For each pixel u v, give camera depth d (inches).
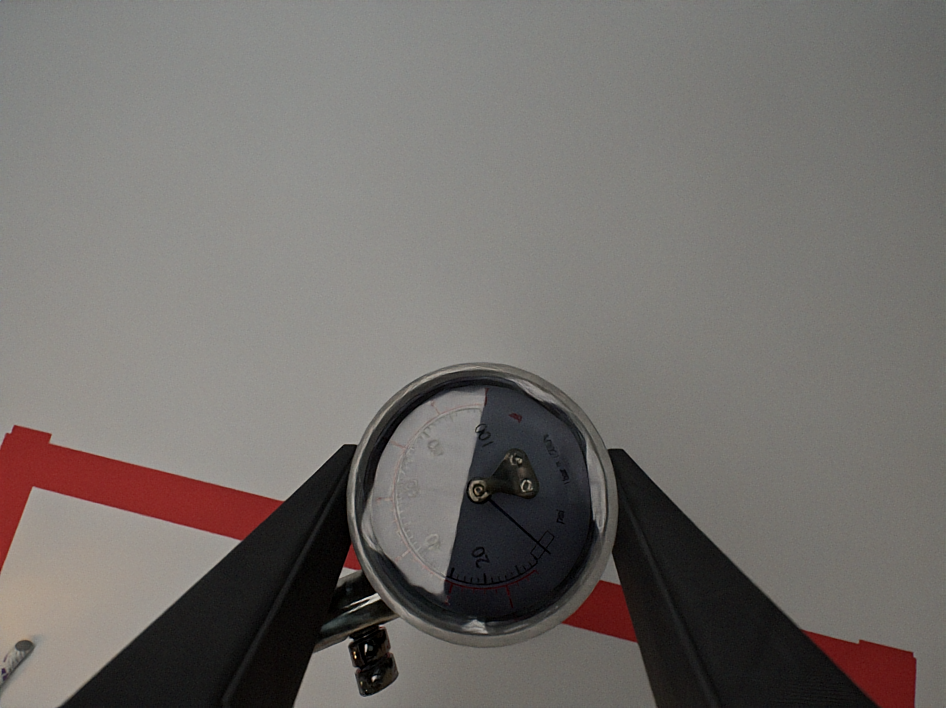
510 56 13.21
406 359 11.66
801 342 11.23
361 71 13.37
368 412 11.45
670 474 10.80
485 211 12.33
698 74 12.78
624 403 11.17
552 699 10.04
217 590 2.39
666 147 12.41
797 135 12.28
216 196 12.84
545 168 12.48
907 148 12.04
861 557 10.25
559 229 12.12
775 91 12.56
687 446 10.90
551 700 10.03
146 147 13.26
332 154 12.90
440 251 12.17
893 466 10.58
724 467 10.77
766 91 12.57
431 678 10.24
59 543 11.23
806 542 10.37
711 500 10.64
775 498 10.58
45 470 11.58
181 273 12.44
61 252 12.75
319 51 13.58
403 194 12.55
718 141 12.36
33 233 12.91
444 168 12.63
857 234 11.67
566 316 11.66
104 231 12.81
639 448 10.95
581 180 12.35
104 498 11.37
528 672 10.16
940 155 11.96
